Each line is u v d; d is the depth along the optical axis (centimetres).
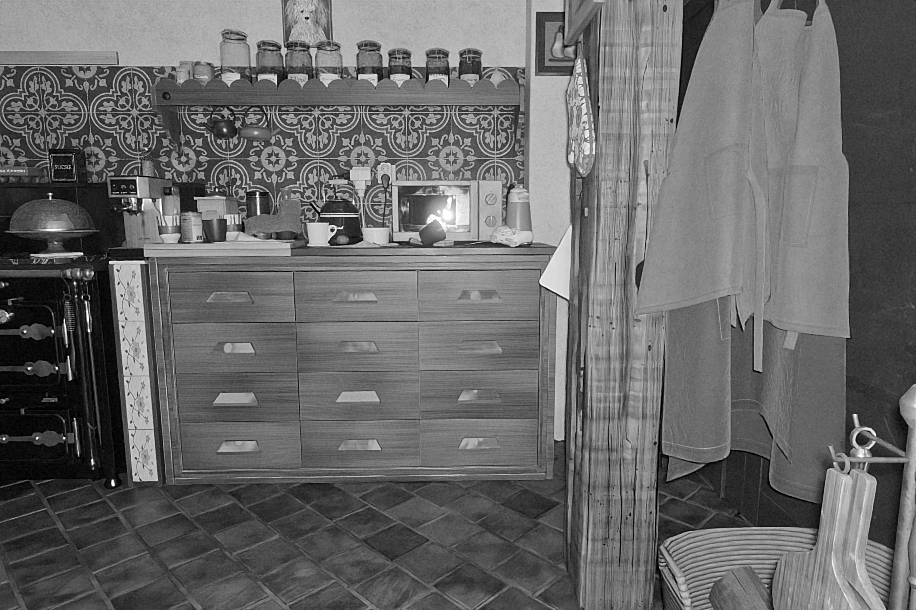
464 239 232.4
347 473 223.2
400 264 212.1
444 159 261.5
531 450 223.6
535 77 242.3
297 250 209.0
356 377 218.0
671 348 136.3
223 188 261.2
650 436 142.3
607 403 140.7
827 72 122.9
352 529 189.4
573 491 157.2
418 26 254.2
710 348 125.8
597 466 143.3
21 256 219.6
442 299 214.4
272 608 151.2
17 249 252.2
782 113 129.6
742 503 196.6
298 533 187.2
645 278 135.9
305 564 170.4
